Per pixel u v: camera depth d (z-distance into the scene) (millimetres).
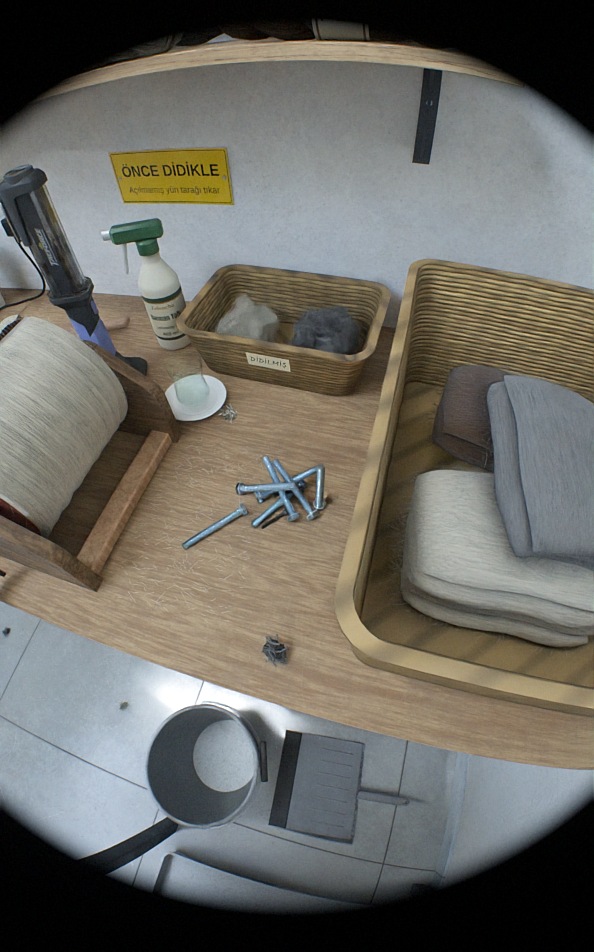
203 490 537
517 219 518
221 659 414
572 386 549
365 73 423
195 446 582
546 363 537
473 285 491
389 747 988
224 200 612
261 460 561
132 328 759
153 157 576
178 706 1065
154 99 502
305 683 398
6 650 1154
